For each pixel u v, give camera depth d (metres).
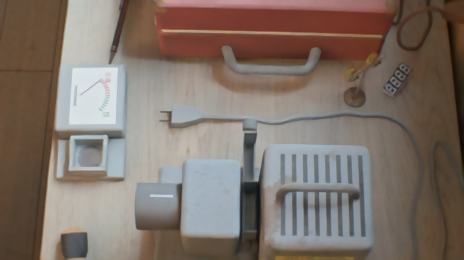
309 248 0.793
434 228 0.975
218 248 0.856
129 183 0.998
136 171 1.004
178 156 1.011
